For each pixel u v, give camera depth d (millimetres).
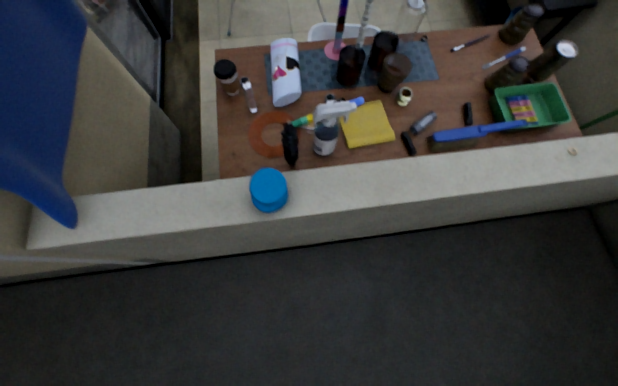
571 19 1469
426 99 892
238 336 1294
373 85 902
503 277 1402
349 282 1378
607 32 1361
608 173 722
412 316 1338
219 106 865
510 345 1310
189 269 1376
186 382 1233
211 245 974
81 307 1313
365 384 1248
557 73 1614
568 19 1466
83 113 868
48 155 609
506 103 891
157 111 1384
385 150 835
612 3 1331
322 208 676
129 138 1105
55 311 1305
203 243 901
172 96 1732
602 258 1442
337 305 1345
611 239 1443
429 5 2011
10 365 1239
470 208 963
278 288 1361
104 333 1283
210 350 1273
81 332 1282
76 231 644
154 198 672
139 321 1301
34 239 637
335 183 695
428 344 1303
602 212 1468
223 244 989
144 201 670
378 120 856
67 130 664
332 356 1279
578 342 1322
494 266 1417
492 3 1843
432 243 1444
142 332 1288
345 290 1366
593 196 1130
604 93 1398
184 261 1454
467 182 705
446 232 1463
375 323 1325
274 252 1412
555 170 721
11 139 534
